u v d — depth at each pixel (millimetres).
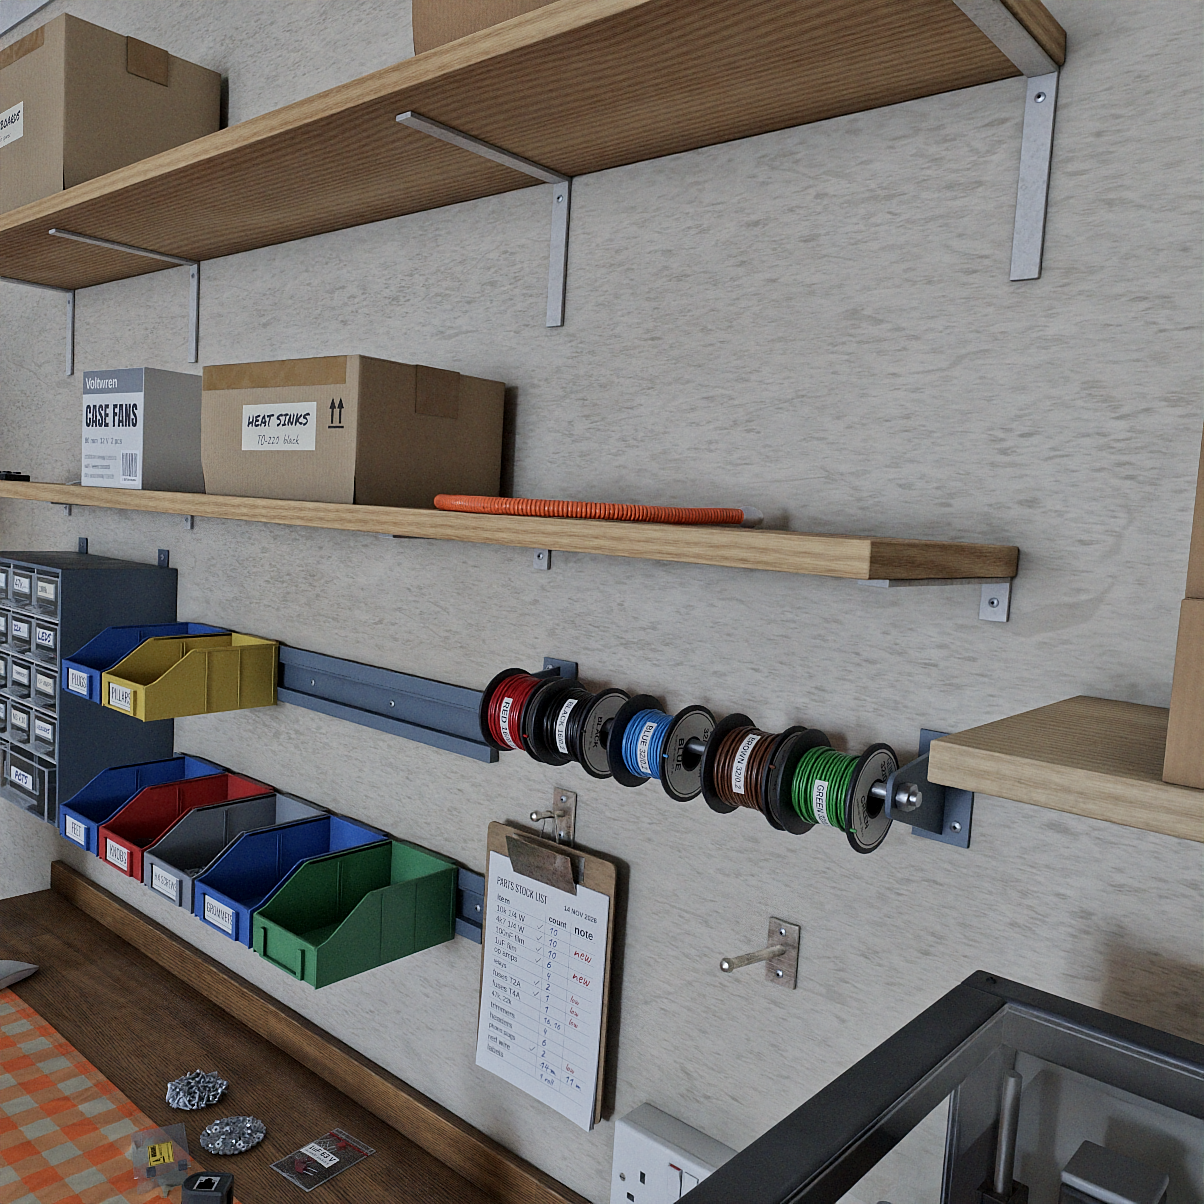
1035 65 636
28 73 1202
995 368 677
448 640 1044
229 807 1190
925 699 715
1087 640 644
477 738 1014
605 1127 920
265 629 1269
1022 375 666
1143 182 617
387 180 958
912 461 716
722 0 588
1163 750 485
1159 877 621
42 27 1175
